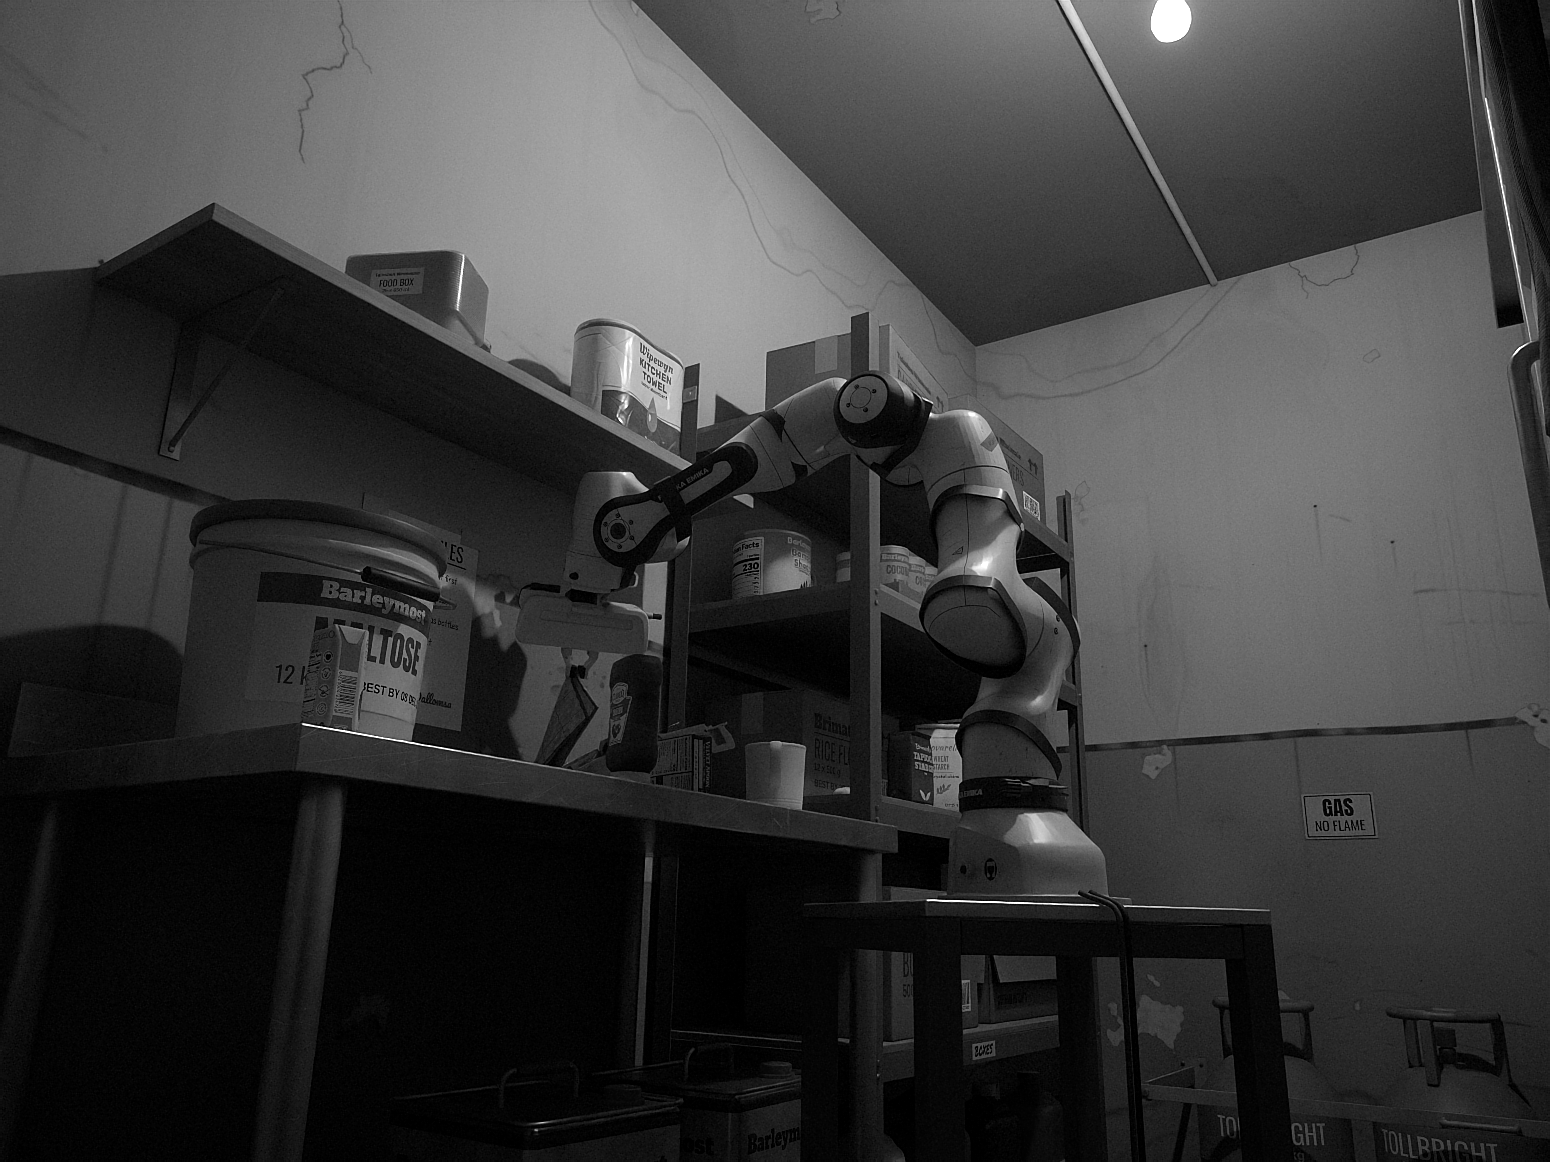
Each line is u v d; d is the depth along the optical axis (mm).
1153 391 3347
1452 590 2791
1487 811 2639
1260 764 2934
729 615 2075
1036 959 2398
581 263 2100
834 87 2588
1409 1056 2492
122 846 1281
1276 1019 1151
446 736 1685
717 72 2551
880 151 2798
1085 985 1475
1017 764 1302
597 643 1749
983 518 1403
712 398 2398
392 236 1732
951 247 3186
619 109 2266
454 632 1723
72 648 1266
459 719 1707
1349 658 2880
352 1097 1475
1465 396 2882
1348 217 3013
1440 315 2963
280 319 1416
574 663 1935
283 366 1538
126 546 1331
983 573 1323
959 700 2898
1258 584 3047
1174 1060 2873
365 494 1621
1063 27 2401
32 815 1209
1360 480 2971
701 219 2460
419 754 998
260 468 1491
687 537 1691
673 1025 2017
